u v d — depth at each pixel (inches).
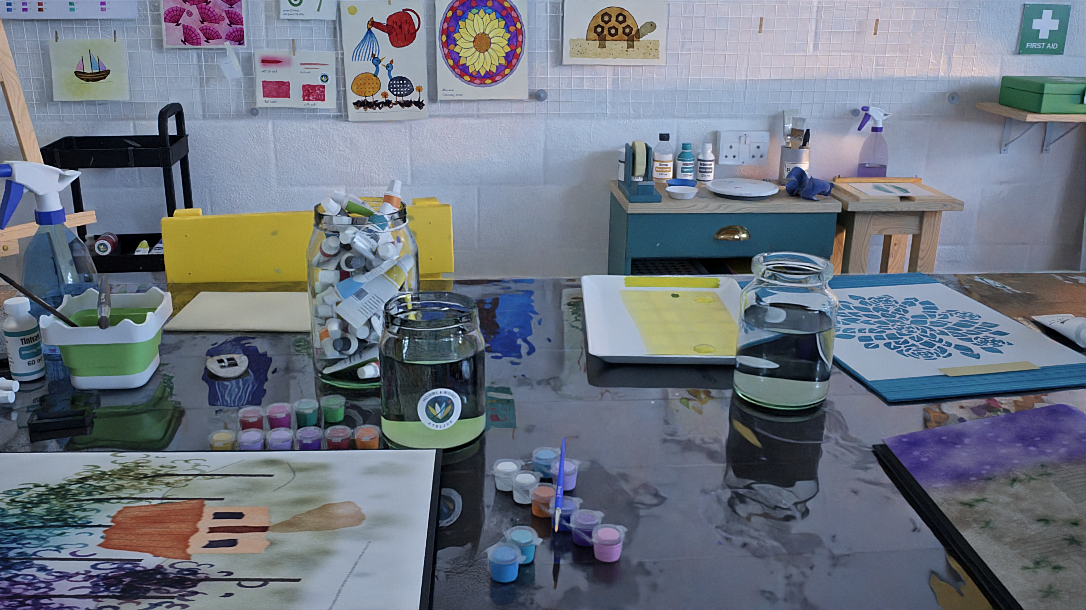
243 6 104.00
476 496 32.89
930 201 104.20
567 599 27.43
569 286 55.64
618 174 110.94
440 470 33.32
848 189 107.58
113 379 40.55
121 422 37.99
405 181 112.71
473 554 29.55
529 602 27.28
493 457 35.60
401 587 26.70
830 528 31.12
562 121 111.84
